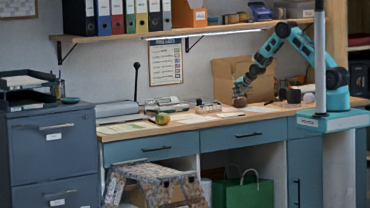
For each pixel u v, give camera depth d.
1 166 5.094
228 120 5.641
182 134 5.515
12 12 5.586
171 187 4.707
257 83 6.136
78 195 5.216
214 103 6.041
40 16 5.682
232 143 5.691
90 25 5.575
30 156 5.055
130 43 5.992
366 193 6.245
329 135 5.465
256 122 5.759
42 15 5.687
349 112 5.436
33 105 5.162
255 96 6.139
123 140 5.333
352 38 6.754
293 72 6.631
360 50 6.864
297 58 6.635
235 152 6.333
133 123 5.567
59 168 5.144
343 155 5.461
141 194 5.591
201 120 5.605
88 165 5.226
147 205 5.145
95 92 5.910
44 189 5.114
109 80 5.948
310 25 6.402
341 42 6.341
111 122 5.547
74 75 5.829
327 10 6.420
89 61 5.868
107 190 4.977
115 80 5.968
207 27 5.895
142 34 5.680
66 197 5.182
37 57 5.700
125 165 5.021
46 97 5.224
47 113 5.075
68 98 5.269
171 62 6.140
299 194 5.916
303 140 5.947
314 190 6.032
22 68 5.661
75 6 5.594
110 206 4.997
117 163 5.004
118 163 5.004
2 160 5.074
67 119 5.136
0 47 5.582
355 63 6.424
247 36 6.413
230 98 6.089
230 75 6.047
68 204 5.192
